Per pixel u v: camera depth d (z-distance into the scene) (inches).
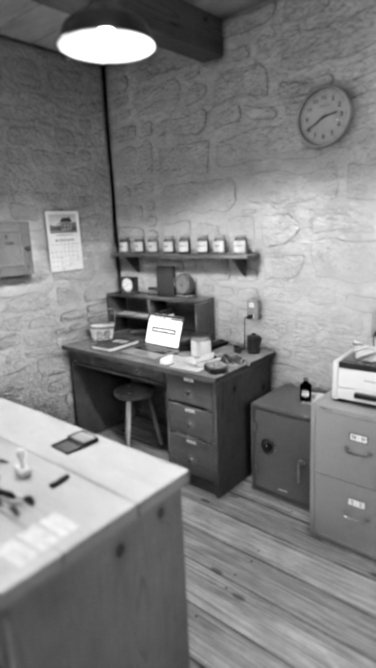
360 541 90.11
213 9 107.64
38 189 128.28
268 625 75.93
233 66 112.98
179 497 51.90
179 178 129.94
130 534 46.56
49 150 129.46
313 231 108.01
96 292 147.05
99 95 139.94
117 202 147.21
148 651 50.79
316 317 111.89
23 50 121.15
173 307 139.66
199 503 109.02
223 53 113.89
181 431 113.84
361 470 86.99
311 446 92.75
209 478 110.92
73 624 42.26
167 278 132.26
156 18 96.83
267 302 119.95
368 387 87.18
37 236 129.29
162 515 50.01
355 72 95.83
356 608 78.63
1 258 118.23
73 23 62.90
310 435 100.69
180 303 137.55
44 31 115.65
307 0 99.20
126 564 46.62
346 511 90.65
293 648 71.83
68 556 40.45
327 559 89.85
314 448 92.42
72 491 49.05
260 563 89.39
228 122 116.58
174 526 51.80
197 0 103.01
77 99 134.53
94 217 143.08
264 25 106.20
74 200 137.12
